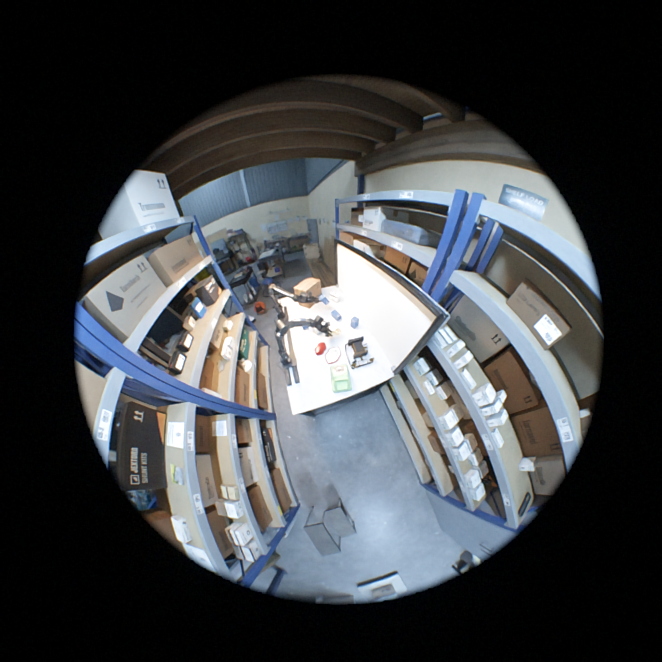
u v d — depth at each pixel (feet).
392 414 4.738
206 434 1.840
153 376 0.771
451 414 2.112
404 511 2.189
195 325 2.592
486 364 1.731
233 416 2.479
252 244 16.687
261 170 7.658
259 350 6.770
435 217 2.201
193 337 2.267
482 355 1.690
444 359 1.943
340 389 3.148
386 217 2.525
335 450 4.220
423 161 1.223
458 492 1.492
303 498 2.823
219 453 1.705
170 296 1.265
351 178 4.201
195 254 1.992
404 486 2.977
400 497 2.675
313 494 2.977
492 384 1.450
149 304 0.849
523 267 0.797
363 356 3.880
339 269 5.387
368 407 5.329
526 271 0.765
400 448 4.083
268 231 16.097
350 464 3.836
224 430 2.098
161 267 1.028
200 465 1.170
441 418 2.194
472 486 0.906
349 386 3.192
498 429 0.944
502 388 1.222
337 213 4.132
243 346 4.668
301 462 3.847
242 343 4.631
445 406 2.457
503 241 0.973
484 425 1.085
